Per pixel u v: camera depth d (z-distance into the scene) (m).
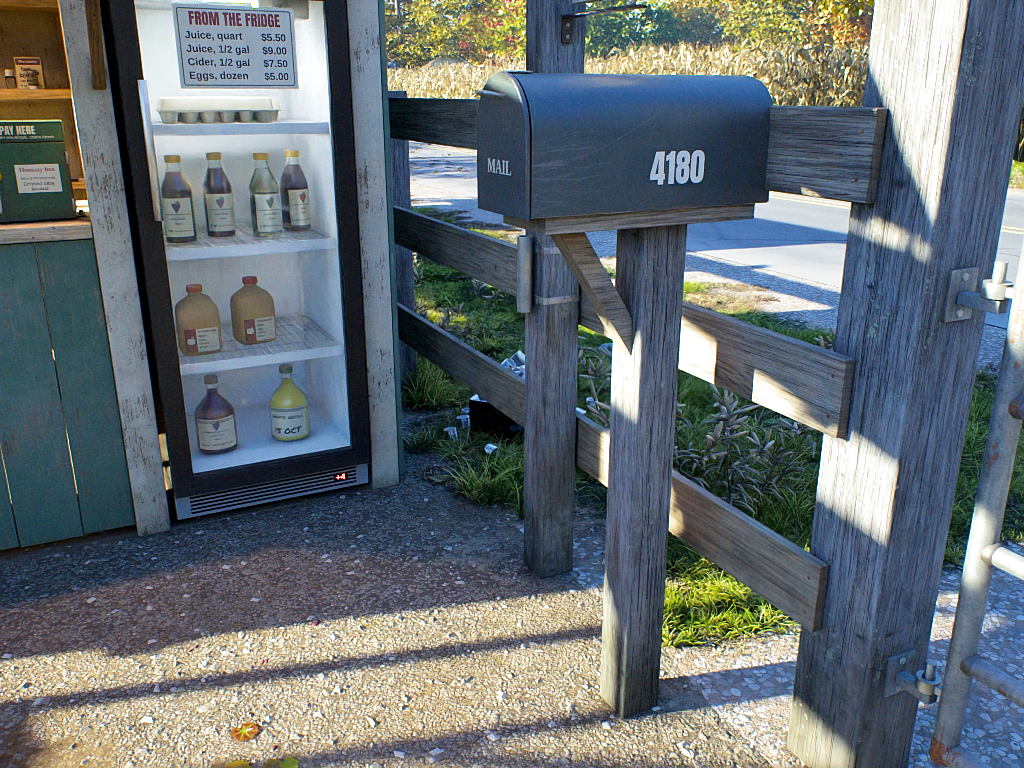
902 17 1.262
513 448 3.139
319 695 1.864
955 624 1.401
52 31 3.743
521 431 3.130
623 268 1.556
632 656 1.753
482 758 1.688
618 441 1.653
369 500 2.756
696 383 3.622
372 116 2.497
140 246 2.343
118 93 2.271
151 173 2.189
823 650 1.590
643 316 1.529
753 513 2.589
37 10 3.573
